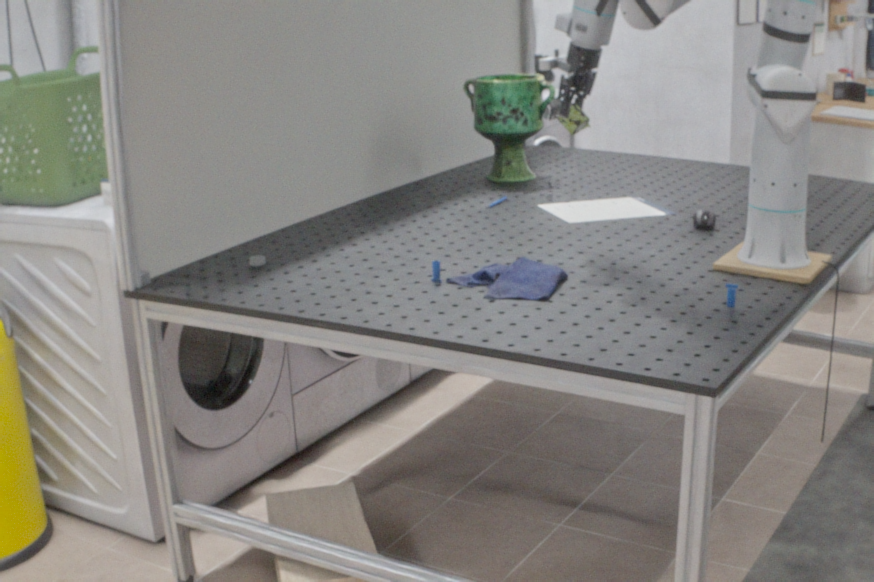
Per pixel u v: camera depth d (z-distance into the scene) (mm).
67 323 2619
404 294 2206
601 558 2735
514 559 2733
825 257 2414
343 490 2762
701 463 1835
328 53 2730
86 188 2620
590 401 3614
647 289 2227
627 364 1849
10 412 2600
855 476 3112
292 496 2734
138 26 2142
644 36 4111
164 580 2641
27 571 2668
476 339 1963
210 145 2436
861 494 3013
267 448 3118
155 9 2171
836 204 2980
